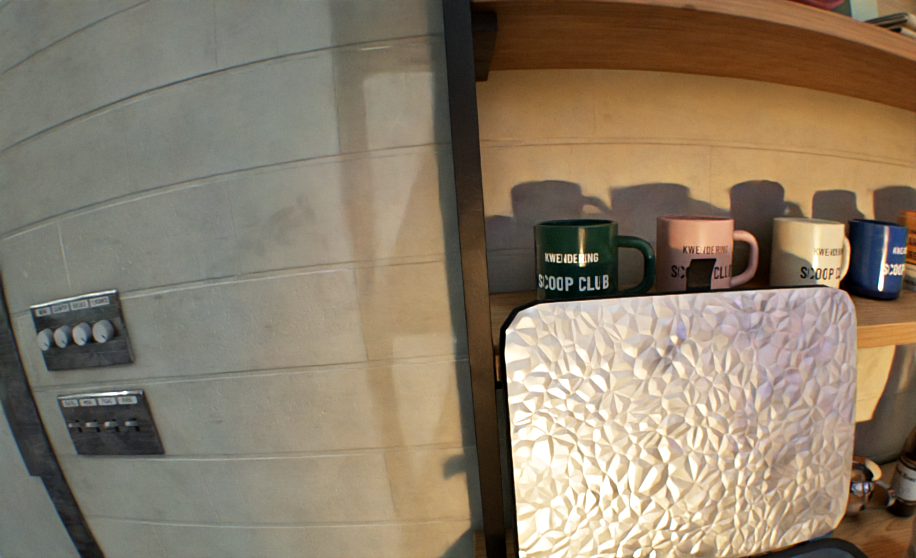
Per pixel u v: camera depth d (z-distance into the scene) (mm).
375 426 670
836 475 382
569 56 448
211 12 464
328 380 642
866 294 483
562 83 529
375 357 635
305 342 622
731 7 293
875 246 458
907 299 476
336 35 493
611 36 376
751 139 558
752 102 540
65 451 662
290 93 513
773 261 475
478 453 412
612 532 373
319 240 578
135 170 525
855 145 561
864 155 567
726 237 439
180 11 457
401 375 645
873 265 466
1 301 555
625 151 560
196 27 469
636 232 596
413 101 528
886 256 453
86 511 707
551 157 559
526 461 363
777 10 292
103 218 541
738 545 381
